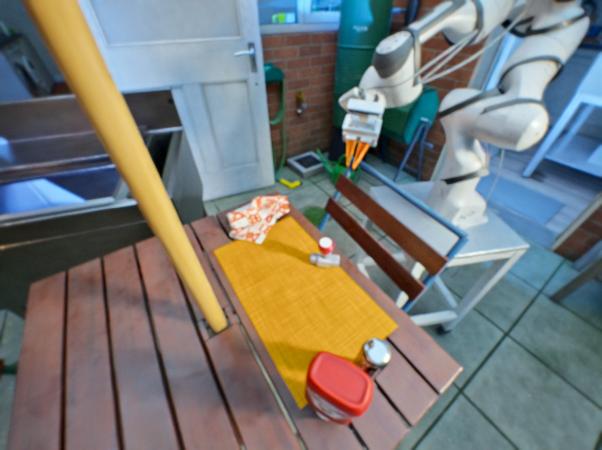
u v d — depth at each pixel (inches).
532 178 89.40
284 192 82.20
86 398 16.24
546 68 22.19
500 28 56.87
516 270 58.55
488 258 30.00
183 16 50.00
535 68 22.22
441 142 76.35
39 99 37.45
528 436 35.91
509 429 36.56
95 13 44.94
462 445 35.28
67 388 16.65
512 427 36.73
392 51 23.05
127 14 46.67
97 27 45.86
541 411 38.15
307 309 21.07
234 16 59.30
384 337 19.31
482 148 89.42
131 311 20.92
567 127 121.50
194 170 48.92
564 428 36.52
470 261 29.75
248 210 27.62
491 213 34.04
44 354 18.26
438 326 48.52
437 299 52.93
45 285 22.76
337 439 14.81
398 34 23.68
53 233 28.65
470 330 47.89
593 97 68.35
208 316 18.32
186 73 55.70
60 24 6.74
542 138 116.06
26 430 14.92
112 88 8.32
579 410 38.14
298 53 73.44
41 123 39.42
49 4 6.44
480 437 35.92
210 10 56.04
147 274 23.76
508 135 22.59
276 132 84.45
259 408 15.95
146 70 52.58
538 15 23.29
